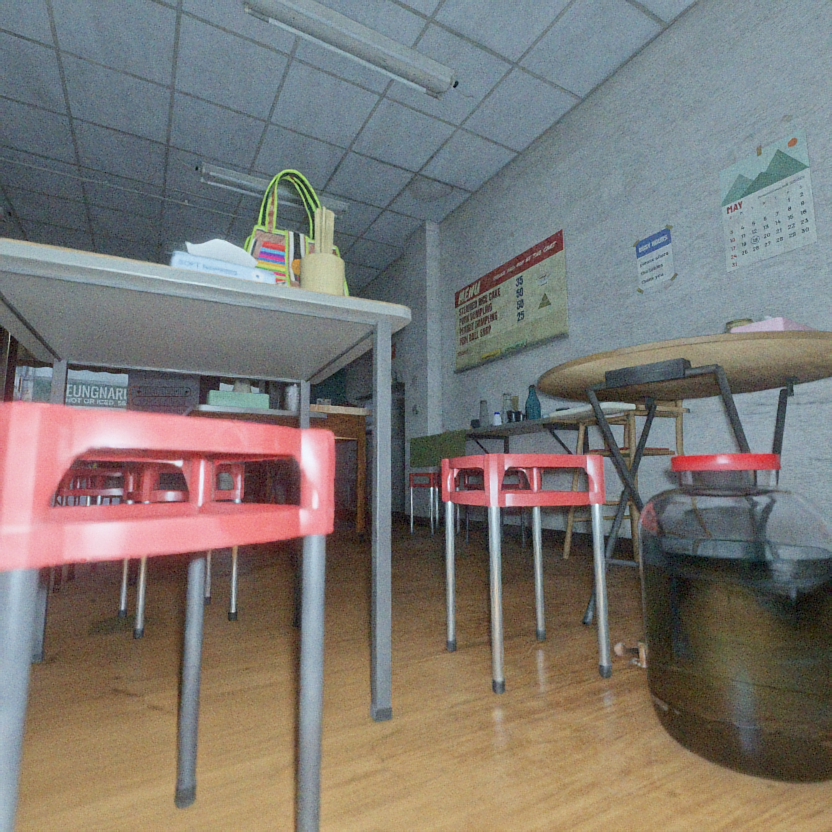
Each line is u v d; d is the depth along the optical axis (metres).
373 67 2.864
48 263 0.685
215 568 2.335
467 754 0.743
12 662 0.312
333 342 1.087
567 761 0.723
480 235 4.145
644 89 2.811
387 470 0.905
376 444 0.907
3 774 0.304
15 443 0.320
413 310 4.806
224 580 2.052
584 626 1.384
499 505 0.992
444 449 3.680
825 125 2.034
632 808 0.619
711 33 2.483
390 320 0.939
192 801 0.629
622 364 1.319
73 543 0.345
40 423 0.329
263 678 1.033
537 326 3.449
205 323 0.950
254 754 0.746
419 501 4.491
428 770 0.703
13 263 0.685
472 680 1.016
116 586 1.947
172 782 0.678
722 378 1.209
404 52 2.821
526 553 2.749
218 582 2.012
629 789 0.657
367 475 4.637
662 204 2.669
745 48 2.333
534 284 3.501
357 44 2.732
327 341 1.079
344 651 1.193
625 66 2.936
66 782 0.680
